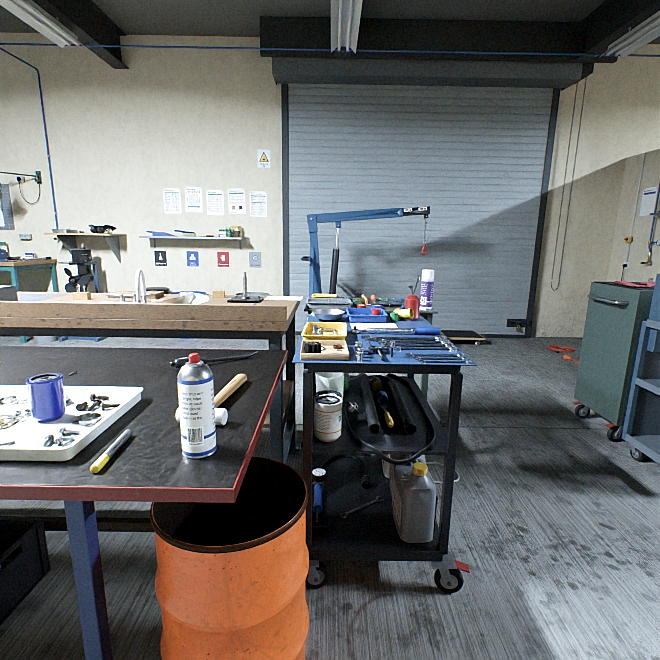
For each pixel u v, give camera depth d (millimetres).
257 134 4934
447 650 1276
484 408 3112
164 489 711
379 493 1768
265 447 2484
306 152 4897
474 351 4697
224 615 910
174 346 4699
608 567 1611
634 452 2398
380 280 5220
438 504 1977
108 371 1308
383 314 1952
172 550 903
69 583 1497
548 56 4345
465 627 1352
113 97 4848
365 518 1609
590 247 5217
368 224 5074
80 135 4936
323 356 1284
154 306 1599
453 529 1808
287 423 2347
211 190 5069
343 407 1707
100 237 5189
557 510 1947
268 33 4299
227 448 846
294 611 1024
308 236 5104
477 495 2052
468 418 2934
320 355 1283
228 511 1254
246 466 814
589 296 2723
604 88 4828
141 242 5203
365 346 1462
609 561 1642
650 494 2083
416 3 3990
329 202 5023
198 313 1605
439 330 1637
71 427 918
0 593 1328
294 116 4814
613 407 2580
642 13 3442
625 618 1394
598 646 1296
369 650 1272
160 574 969
